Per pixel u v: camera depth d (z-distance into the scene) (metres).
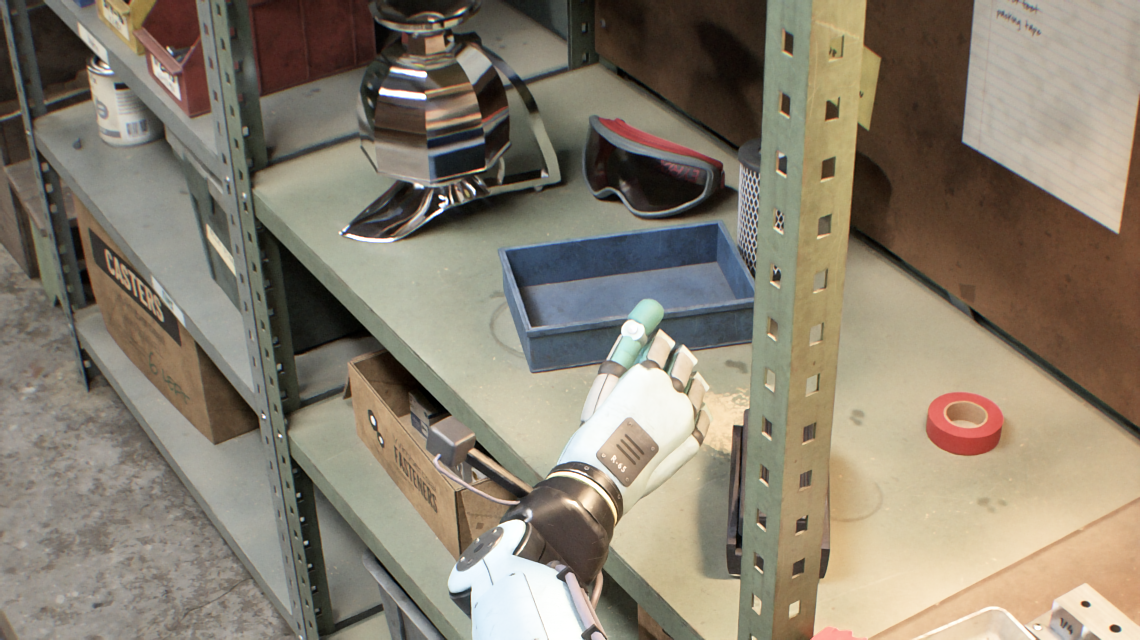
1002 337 1.639
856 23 0.950
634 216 1.774
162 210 2.410
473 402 1.550
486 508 1.826
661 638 1.725
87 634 2.514
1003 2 1.427
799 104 0.970
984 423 1.496
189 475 2.553
